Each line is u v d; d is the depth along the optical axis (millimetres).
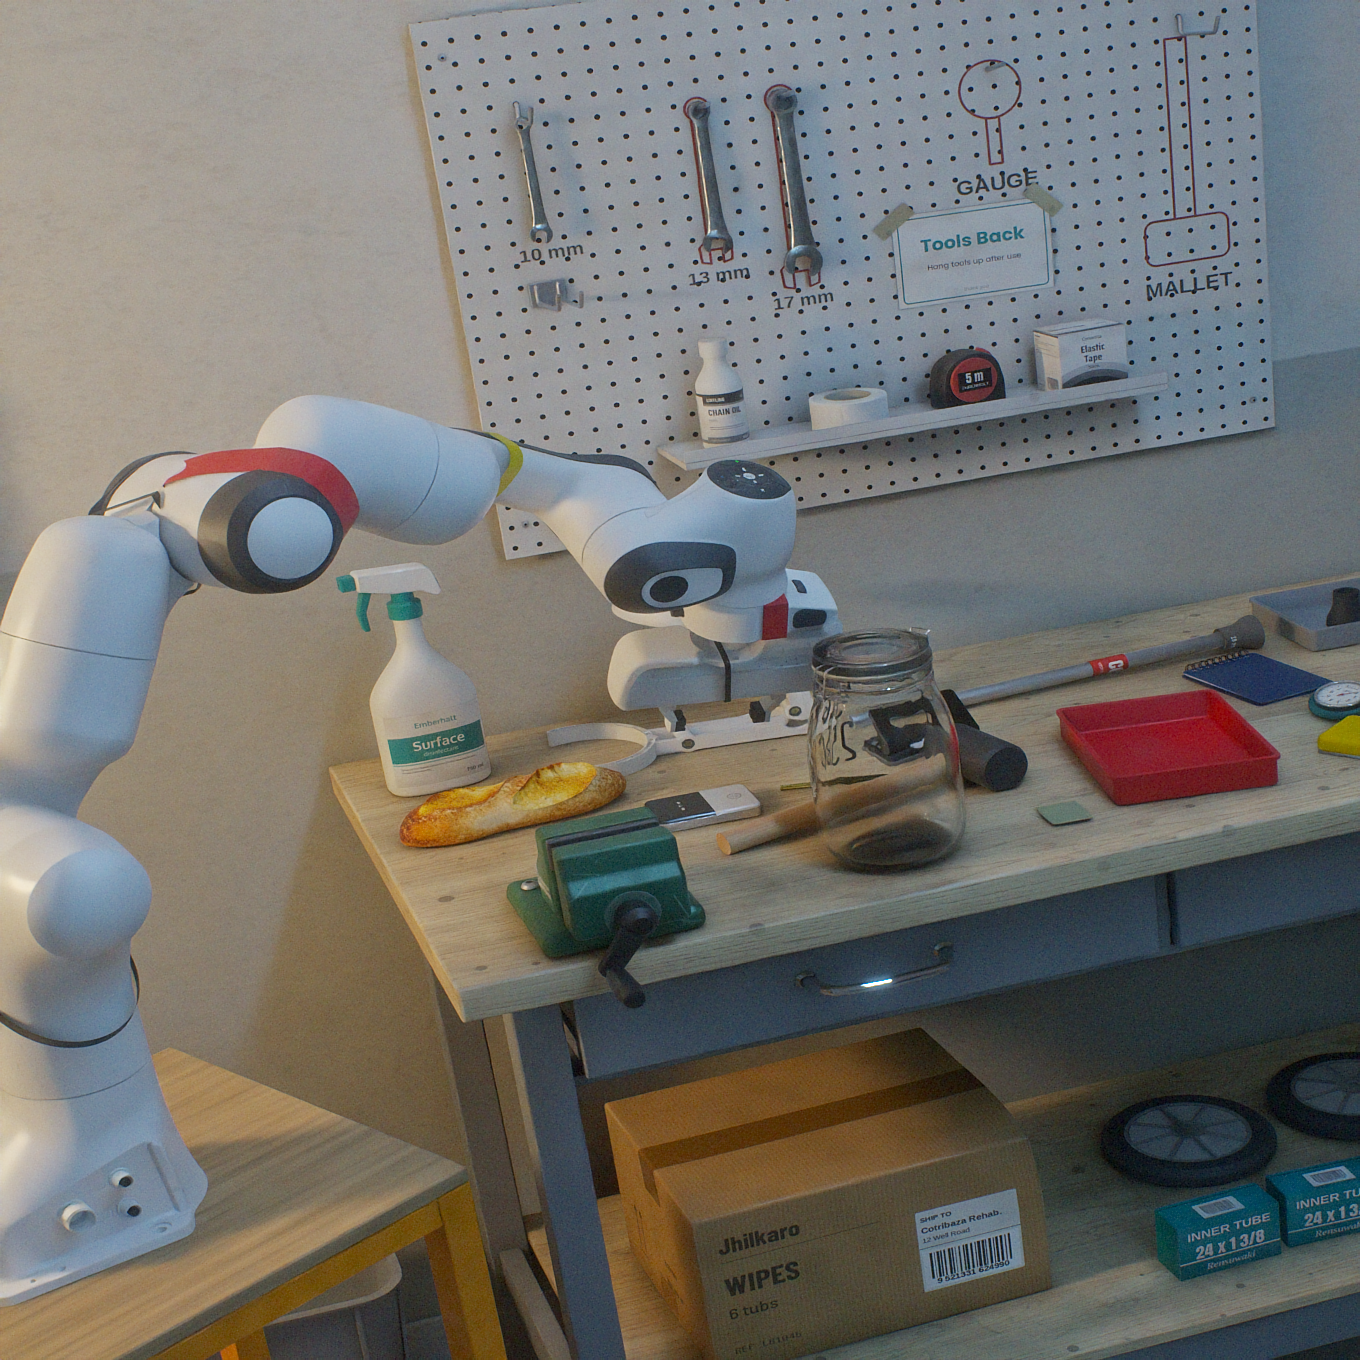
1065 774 2358
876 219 2542
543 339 2491
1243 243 2666
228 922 2653
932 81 2504
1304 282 2728
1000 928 2237
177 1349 1751
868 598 2722
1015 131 2548
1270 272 2712
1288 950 3058
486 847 2338
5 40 2271
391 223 2429
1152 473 2762
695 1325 2506
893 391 2616
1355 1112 2799
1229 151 2622
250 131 2360
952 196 2555
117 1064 1832
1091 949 2273
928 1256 2500
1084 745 2338
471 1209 1928
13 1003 1781
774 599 2126
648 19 2403
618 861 2037
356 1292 2767
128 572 1747
